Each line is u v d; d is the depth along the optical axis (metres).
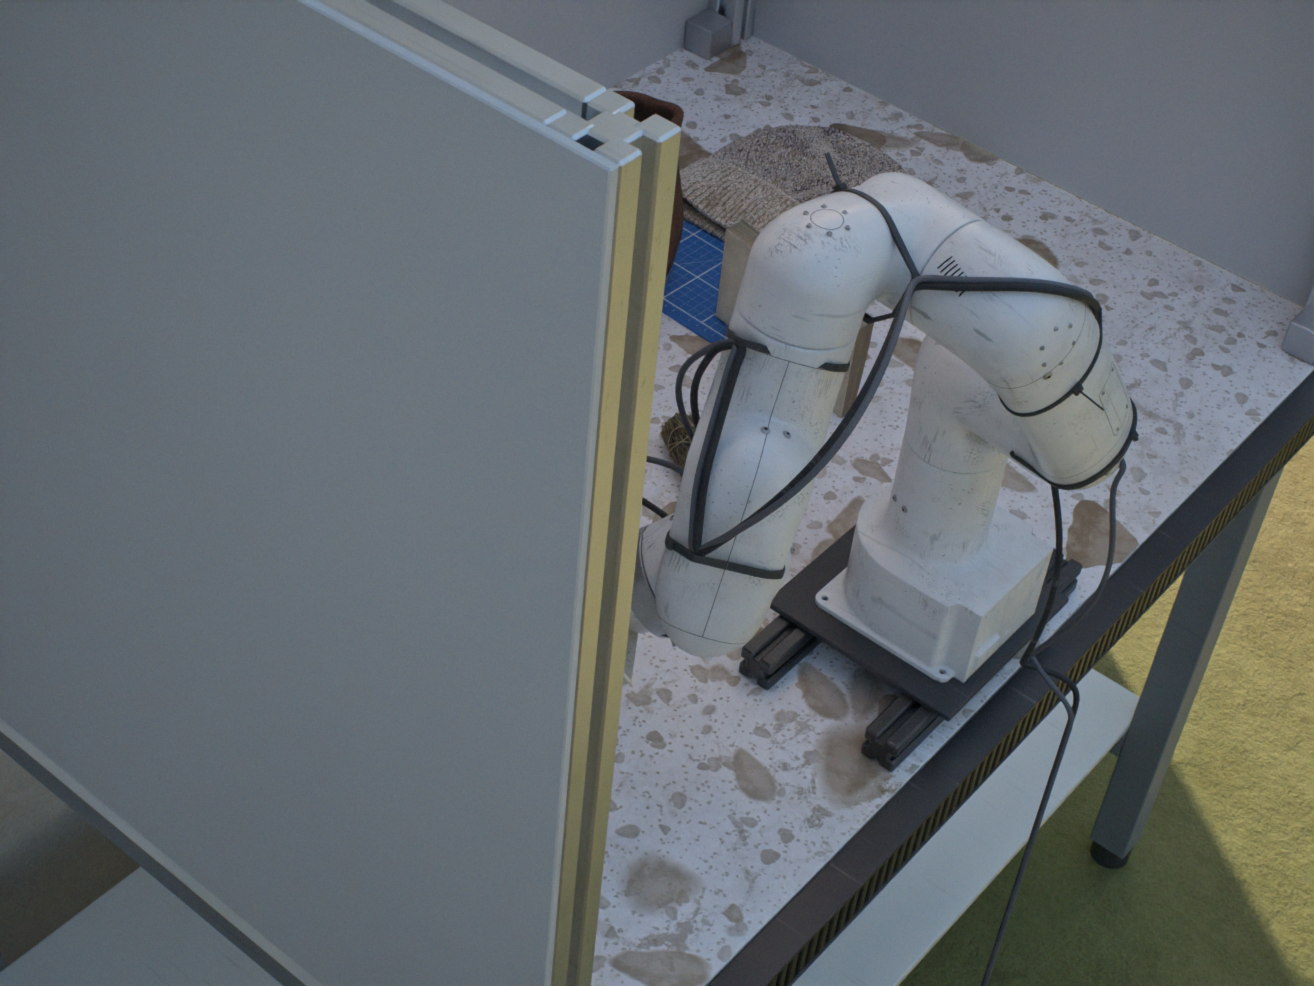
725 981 1.440
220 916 1.505
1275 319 2.062
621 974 1.433
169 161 1.020
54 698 1.461
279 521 1.127
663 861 1.507
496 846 1.150
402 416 0.998
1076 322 1.278
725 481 1.281
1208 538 1.867
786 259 1.248
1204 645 2.312
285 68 0.921
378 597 1.098
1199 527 1.830
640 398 0.931
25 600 1.407
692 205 2.081
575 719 1.047
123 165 1.049
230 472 1.135
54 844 2.293
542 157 0.839
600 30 2.198
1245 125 2.020
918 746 1.610
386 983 1.336
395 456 1.020
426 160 0.888
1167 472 1.876
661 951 1.450
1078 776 2.381
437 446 0.991
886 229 1.277
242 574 1.185
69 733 1.475
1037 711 1.684
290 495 1.105
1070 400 1.323
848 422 1.245
